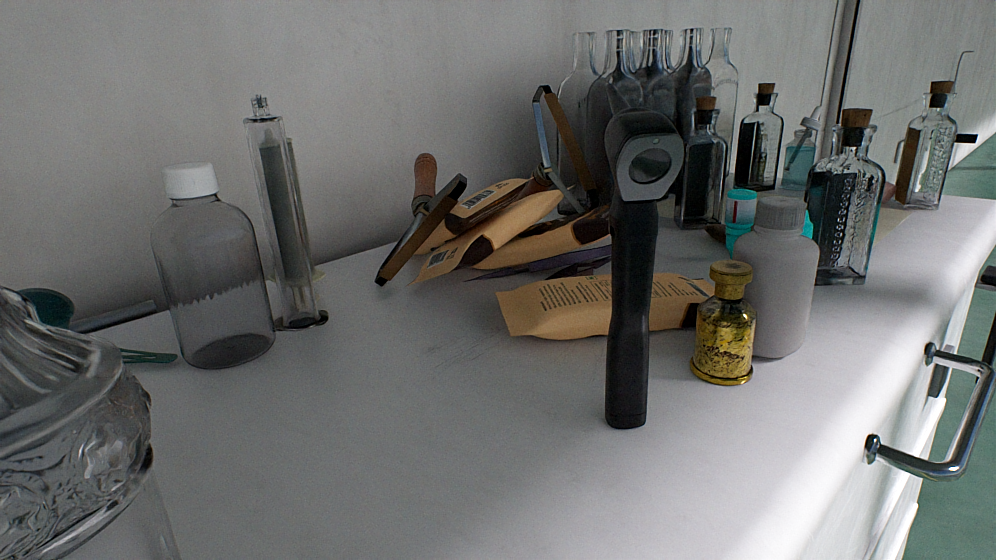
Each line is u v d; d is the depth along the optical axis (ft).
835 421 1.023
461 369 1.236
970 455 1.014
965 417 1.104
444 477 0.924
